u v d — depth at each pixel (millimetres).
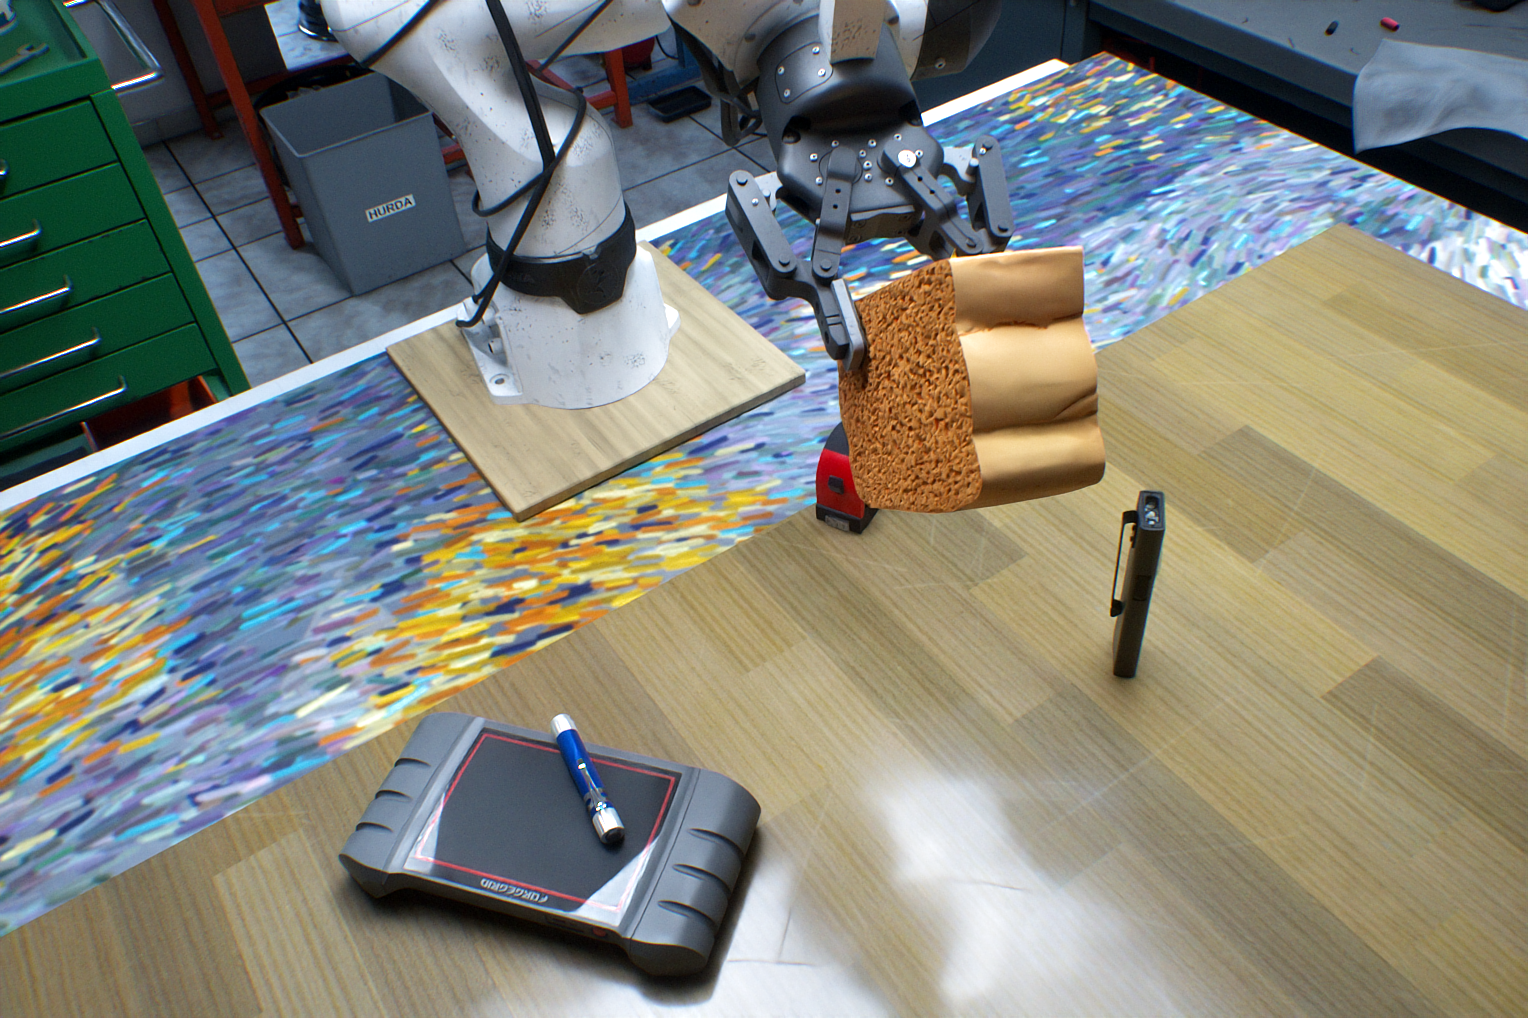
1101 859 734
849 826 763
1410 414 991
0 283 1626
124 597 956
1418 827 733
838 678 845
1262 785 761
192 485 1046
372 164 2688
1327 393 1017
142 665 904
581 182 941
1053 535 926
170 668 900
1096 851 738
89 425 2156
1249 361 1054
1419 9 1513
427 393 1090
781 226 1268
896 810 768
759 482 994
